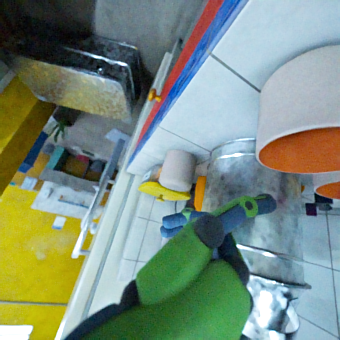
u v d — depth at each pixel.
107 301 0.555
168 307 0.067
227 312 0.071
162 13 0.815
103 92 0.995
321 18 0.105
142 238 0.577
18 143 1.510
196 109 0.214
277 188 0.209
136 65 1.075
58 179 3.354
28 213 3.411
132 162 0.515
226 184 0.236
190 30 0.790
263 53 0.133
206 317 0.067
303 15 0.106
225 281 0.078
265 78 0.152
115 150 2.257
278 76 0.130
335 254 0.416
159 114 0.284
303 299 0.442
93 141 2.777
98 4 0.846
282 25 0.113
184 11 0.786
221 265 0.085
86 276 0.545
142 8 0.816
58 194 3.708
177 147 0.334
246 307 0.080
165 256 0.083
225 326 0.069
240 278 0.084
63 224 3.632
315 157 0.150
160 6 0.790
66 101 1.193
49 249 3.431
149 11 0.821
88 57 0.939
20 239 3.268
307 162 0.152
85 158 3.777
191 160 0.342
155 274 0.076
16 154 1.543
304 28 0.112
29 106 1.500
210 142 0.284
